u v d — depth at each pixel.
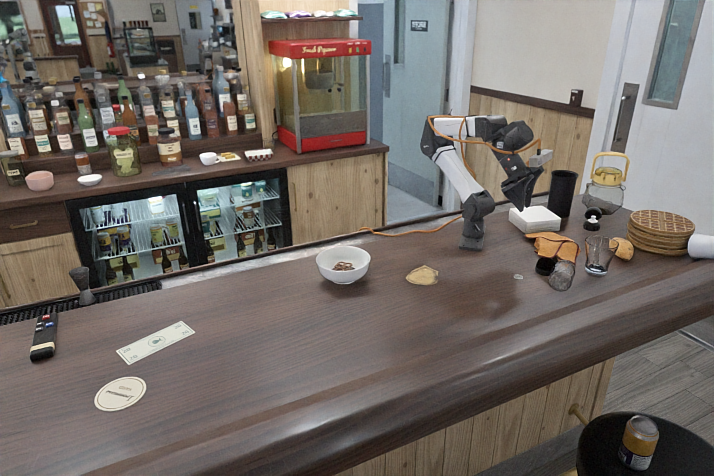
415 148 4.704
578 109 3.161
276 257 1.535
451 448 1.709
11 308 1.275
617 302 1.166
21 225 2.466
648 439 1.084
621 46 2.807
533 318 1.155
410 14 4.323
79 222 2.596
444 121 1.524
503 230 1.623
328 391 0.939
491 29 3.745
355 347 1.077
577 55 3.104
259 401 0.934
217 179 2.833
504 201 1.913
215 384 0.978
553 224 1.598
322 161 3.085
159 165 2.933
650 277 1.322
